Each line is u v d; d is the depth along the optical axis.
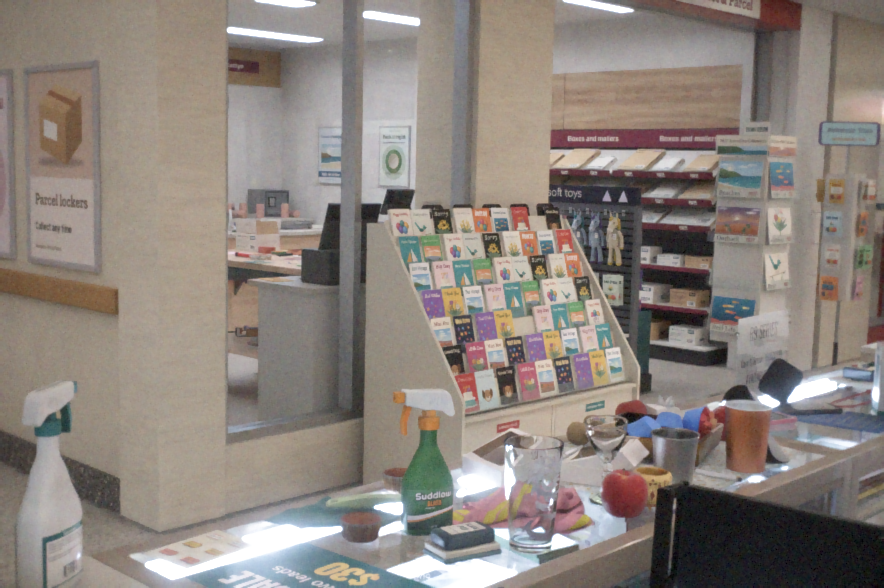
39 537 1.398
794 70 8.126
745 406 2.146
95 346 4.857
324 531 1.843
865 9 8.079
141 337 4.540
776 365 2.767
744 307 7.099
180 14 4.384
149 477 4.568
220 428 4.711
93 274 4.828
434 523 1.704
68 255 4.947
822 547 0.631
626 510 1.795
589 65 9.813
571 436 2.254
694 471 2.074
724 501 0.670
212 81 4.519
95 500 4.910
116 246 4.679
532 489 1.610
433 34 5.872
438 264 5.150
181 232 4.482
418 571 1.934
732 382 8.080
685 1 6.921
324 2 8.994
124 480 4.710
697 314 9.198
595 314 5.808
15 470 5.396
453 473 2.078
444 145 5.869
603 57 9.704
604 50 9.692
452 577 1.910
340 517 1.681
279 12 9.657
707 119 9.014
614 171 9.157
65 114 4.883
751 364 2.755
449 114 5.829
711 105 8.981
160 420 4.495
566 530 1.735
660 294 9.094
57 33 4.909
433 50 5.879
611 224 7.347
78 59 4.797
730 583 0.667
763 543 0.654
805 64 8.168
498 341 5.197
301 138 12.642
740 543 0.663
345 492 1.918
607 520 2.157
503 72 5.799
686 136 9.115
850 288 7.953
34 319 5.241
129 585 1.478
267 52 12.606
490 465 1.994
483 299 5.294
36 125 5.076
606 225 7.551
